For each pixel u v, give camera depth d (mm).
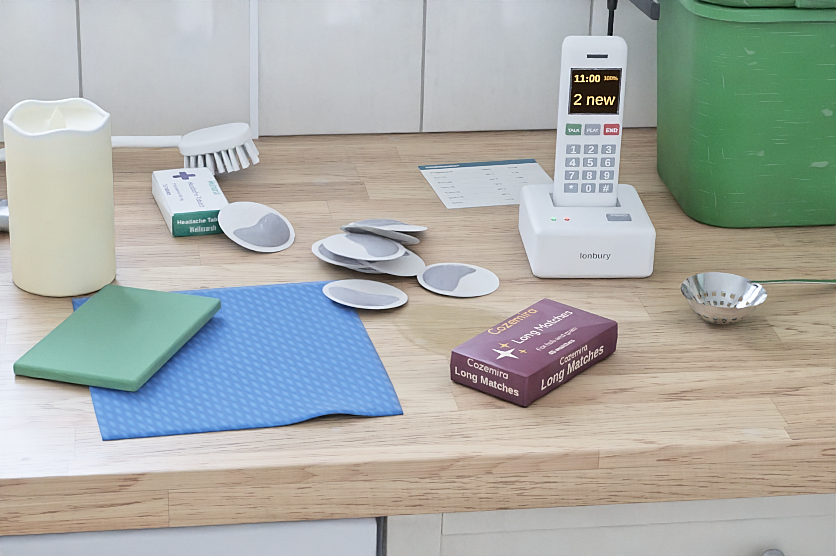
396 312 1463
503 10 1779
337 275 1521
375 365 1380
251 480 1251
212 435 1284
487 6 1775
